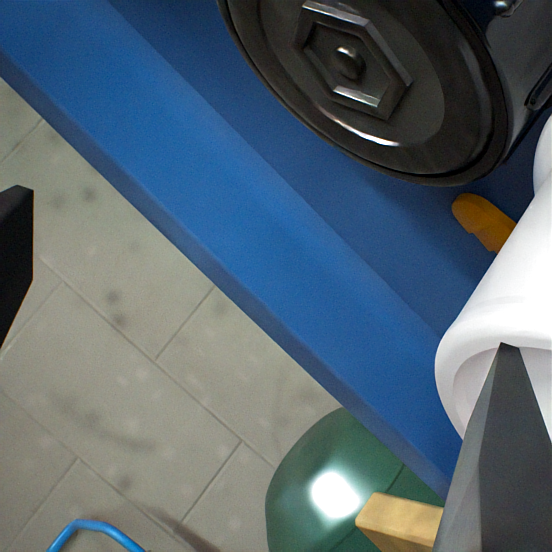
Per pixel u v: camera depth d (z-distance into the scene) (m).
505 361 0.089
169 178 0.243
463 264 0.235
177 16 0.222
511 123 0.125
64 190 1.885
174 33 0.228
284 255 0.255
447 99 0.126
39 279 1.848
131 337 1.911
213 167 0.248
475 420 0.091
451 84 0.124
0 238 0.087
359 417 0.271
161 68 0.240
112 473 1.865
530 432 0.083
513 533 0.073
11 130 1.853
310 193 0.248
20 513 1.784
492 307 0.110
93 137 0.235
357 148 0.145
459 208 0.212
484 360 0.127
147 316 1.929
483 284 0.117
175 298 1.957
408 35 0.122
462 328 0.113
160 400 1.922
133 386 1.902
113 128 0.237
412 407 0.269
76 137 0.238
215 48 0.223
